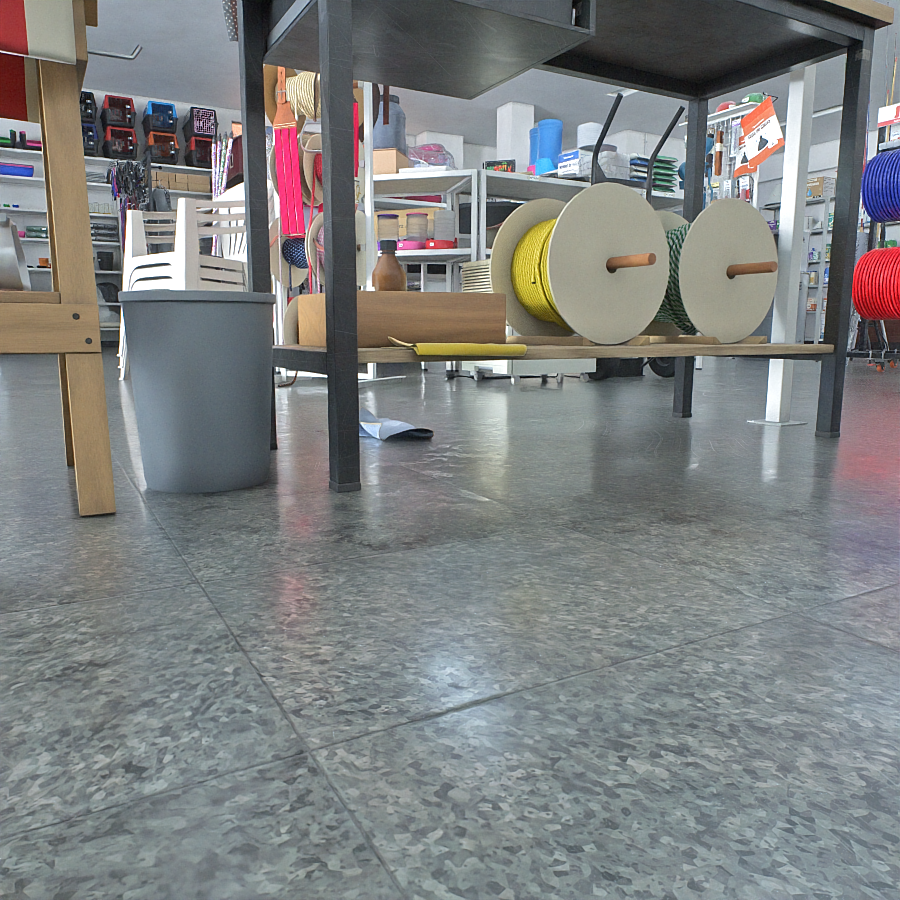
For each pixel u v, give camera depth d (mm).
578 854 330
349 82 977
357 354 1037
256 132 1329
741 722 441
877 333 4477
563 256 1340
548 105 9119
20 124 8256
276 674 500
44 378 3408
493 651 537
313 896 305
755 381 3330
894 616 604
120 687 482
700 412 2083
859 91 1482
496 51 1267
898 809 361
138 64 7736
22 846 334
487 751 410
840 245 1540
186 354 1004
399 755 406
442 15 1122
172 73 8007
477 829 346
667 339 1625
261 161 1340
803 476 1179
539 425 1794
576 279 1362
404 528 867
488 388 2902
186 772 390
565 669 509
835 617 602
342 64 970
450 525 880
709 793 373
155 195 7185
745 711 453
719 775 388
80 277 924
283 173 2898
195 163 8743
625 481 1137
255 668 509
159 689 479
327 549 784
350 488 1060
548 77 8104
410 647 543
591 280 1379
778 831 345
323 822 351
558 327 1597
